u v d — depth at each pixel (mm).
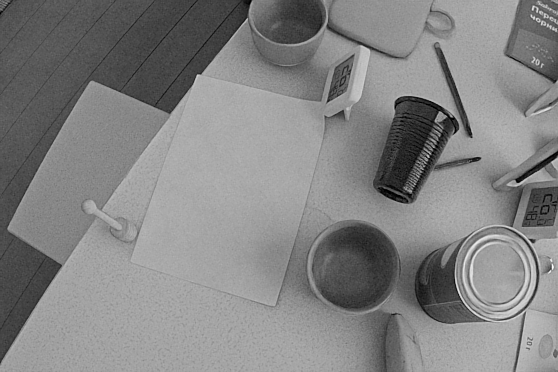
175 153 488
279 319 445
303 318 446
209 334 442
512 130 496
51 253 771
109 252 462
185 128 495
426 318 445
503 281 345
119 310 447
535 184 459
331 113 483
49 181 805
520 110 503
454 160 487
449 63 517
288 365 434
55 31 1407
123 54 1378
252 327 443
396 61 517
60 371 429
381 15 518
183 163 485
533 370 425
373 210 473
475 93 508
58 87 1352
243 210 472
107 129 830
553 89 436
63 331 440
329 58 518
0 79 1365
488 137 494
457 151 489
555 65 515
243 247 462
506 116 501
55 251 772
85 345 437
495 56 521
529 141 493
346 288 445
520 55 518
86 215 789
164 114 836
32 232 780
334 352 437
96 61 1374
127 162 813
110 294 451
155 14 1416
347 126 496
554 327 435
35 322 442
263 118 498
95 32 1402
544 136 495
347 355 436
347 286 445
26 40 1401
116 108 840
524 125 498
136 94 1342
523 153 489
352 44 522
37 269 1208
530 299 341
